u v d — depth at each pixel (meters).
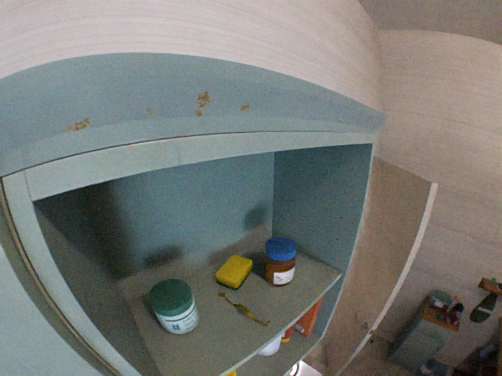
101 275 0.204
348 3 0.714
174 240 0.433
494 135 0.675
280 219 0.630
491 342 0.566
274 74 0.122
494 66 0.473
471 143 0.852
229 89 0.111
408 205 0.777
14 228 0.051
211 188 0.470
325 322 0.575
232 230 0.551
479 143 0.797
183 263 0.464
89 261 0.165
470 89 0.731
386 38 1.083
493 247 0.769
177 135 0.113
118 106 0.077
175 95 0.093
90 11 0.170
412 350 1.115
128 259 0.361
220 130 0.132
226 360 0.271
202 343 0.301
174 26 0.304
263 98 0.133
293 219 0.589
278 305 0.400
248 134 0.150
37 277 0.063
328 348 1.604
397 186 0.889
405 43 0.987
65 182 0.073
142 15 0.249
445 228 1.127
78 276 0.108
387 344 1.552
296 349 0.566
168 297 0.312
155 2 0.251
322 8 0.587
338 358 1.270
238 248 0.585
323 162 0.472
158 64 0.074
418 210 0.693
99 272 0.198
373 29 1.006
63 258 0.089
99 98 0.067
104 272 0.235
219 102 0.115
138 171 0.102
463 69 0.713
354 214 0.439
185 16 0.308
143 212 0.368
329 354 1.522
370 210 1.228
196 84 0.095
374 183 1.183
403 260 0.764
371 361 1.405
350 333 1.195
